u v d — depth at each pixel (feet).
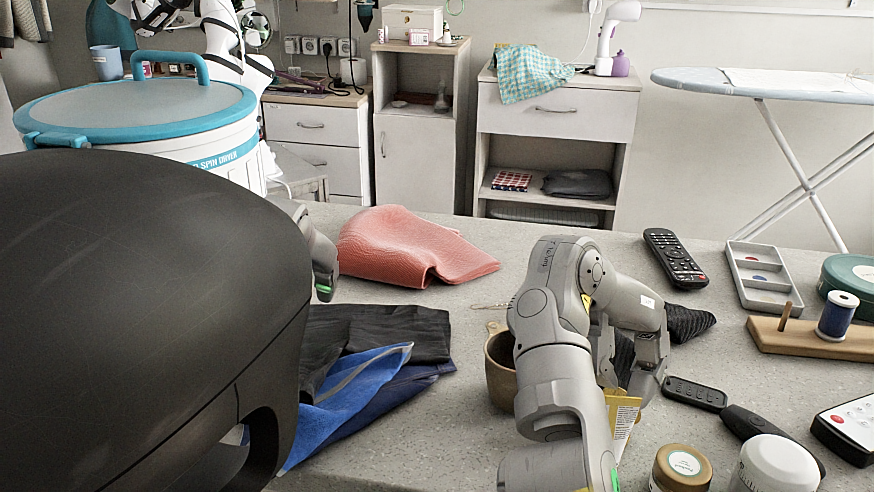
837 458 1.988
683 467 1.777
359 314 2.644
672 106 8.504
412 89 9.052
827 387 2.299
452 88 8.929
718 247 3.303
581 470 1.202
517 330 1.528
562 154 9.087
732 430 2.065
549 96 7.529
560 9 8.207
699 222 9.202
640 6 7.252
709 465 1.785
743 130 8.469
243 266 0.537
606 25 7.444
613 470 1.268
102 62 8.331
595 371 1.739
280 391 0.605
